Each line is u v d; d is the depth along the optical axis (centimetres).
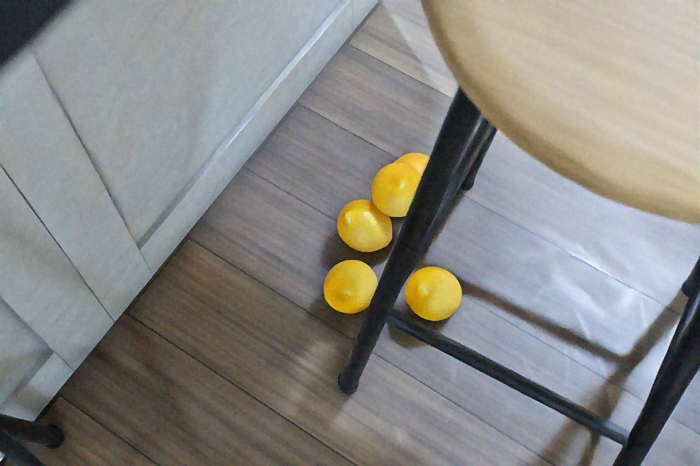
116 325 108.8
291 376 105.8
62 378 104.2
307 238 113.9
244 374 106.0
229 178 116.7
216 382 105.5
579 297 110.1
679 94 44.8
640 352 106.9
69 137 80.8
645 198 43.1
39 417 103.8
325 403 104.3
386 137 120.6
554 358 106.6
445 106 122.8
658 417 72.4
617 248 113.1
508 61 45.6
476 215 115.3
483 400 104.4
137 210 101.0
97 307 102.6
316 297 110.3
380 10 130.4
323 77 125.1
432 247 113.3
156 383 105.5
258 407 104.2
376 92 123.9
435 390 105.0
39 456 101.8
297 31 113.9
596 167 43.4
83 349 105.0
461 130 57.5
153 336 108.2
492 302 109.9
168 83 92.8
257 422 103.4
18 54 16.4
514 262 112.3
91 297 100.1
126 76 85.4
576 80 45.1
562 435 102.5
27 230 82.5
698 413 103.6
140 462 101.4
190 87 97.3
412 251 72.6
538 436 102.5
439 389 105.0
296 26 112.9
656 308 109.4
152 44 86.5
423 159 111.5
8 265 82.7
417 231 69.6
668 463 101.0
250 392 105.0
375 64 126.1
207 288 110.9
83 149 83.7
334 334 108.1
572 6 47.4
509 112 44.9
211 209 115.9
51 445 100.5
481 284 111.0
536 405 104.1
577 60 45.7
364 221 106.5
